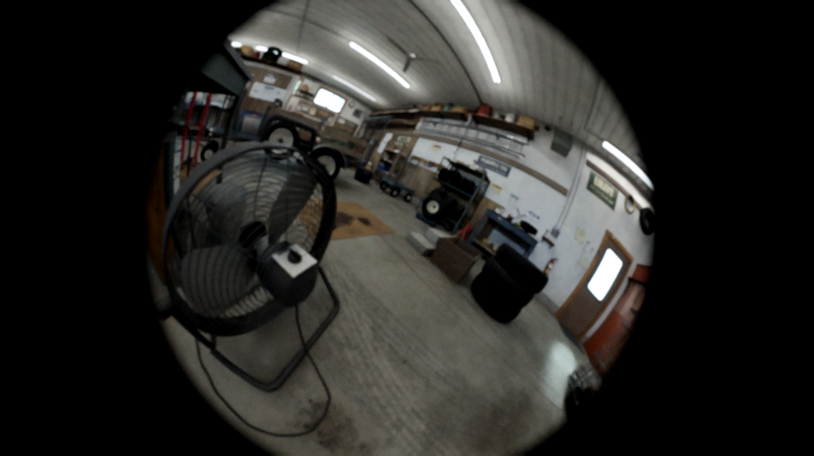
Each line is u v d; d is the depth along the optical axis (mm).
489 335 717
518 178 2423
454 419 214
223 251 140
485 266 1134
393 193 3648
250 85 1373
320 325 425
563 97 765
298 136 1364
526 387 318
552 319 1367
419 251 1422
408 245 1470
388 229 1589
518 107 1937
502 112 2478
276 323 328
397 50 1861
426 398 298
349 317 521
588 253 1226
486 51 1006
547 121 1602
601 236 998
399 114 4922
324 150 1668
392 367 392
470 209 3227
